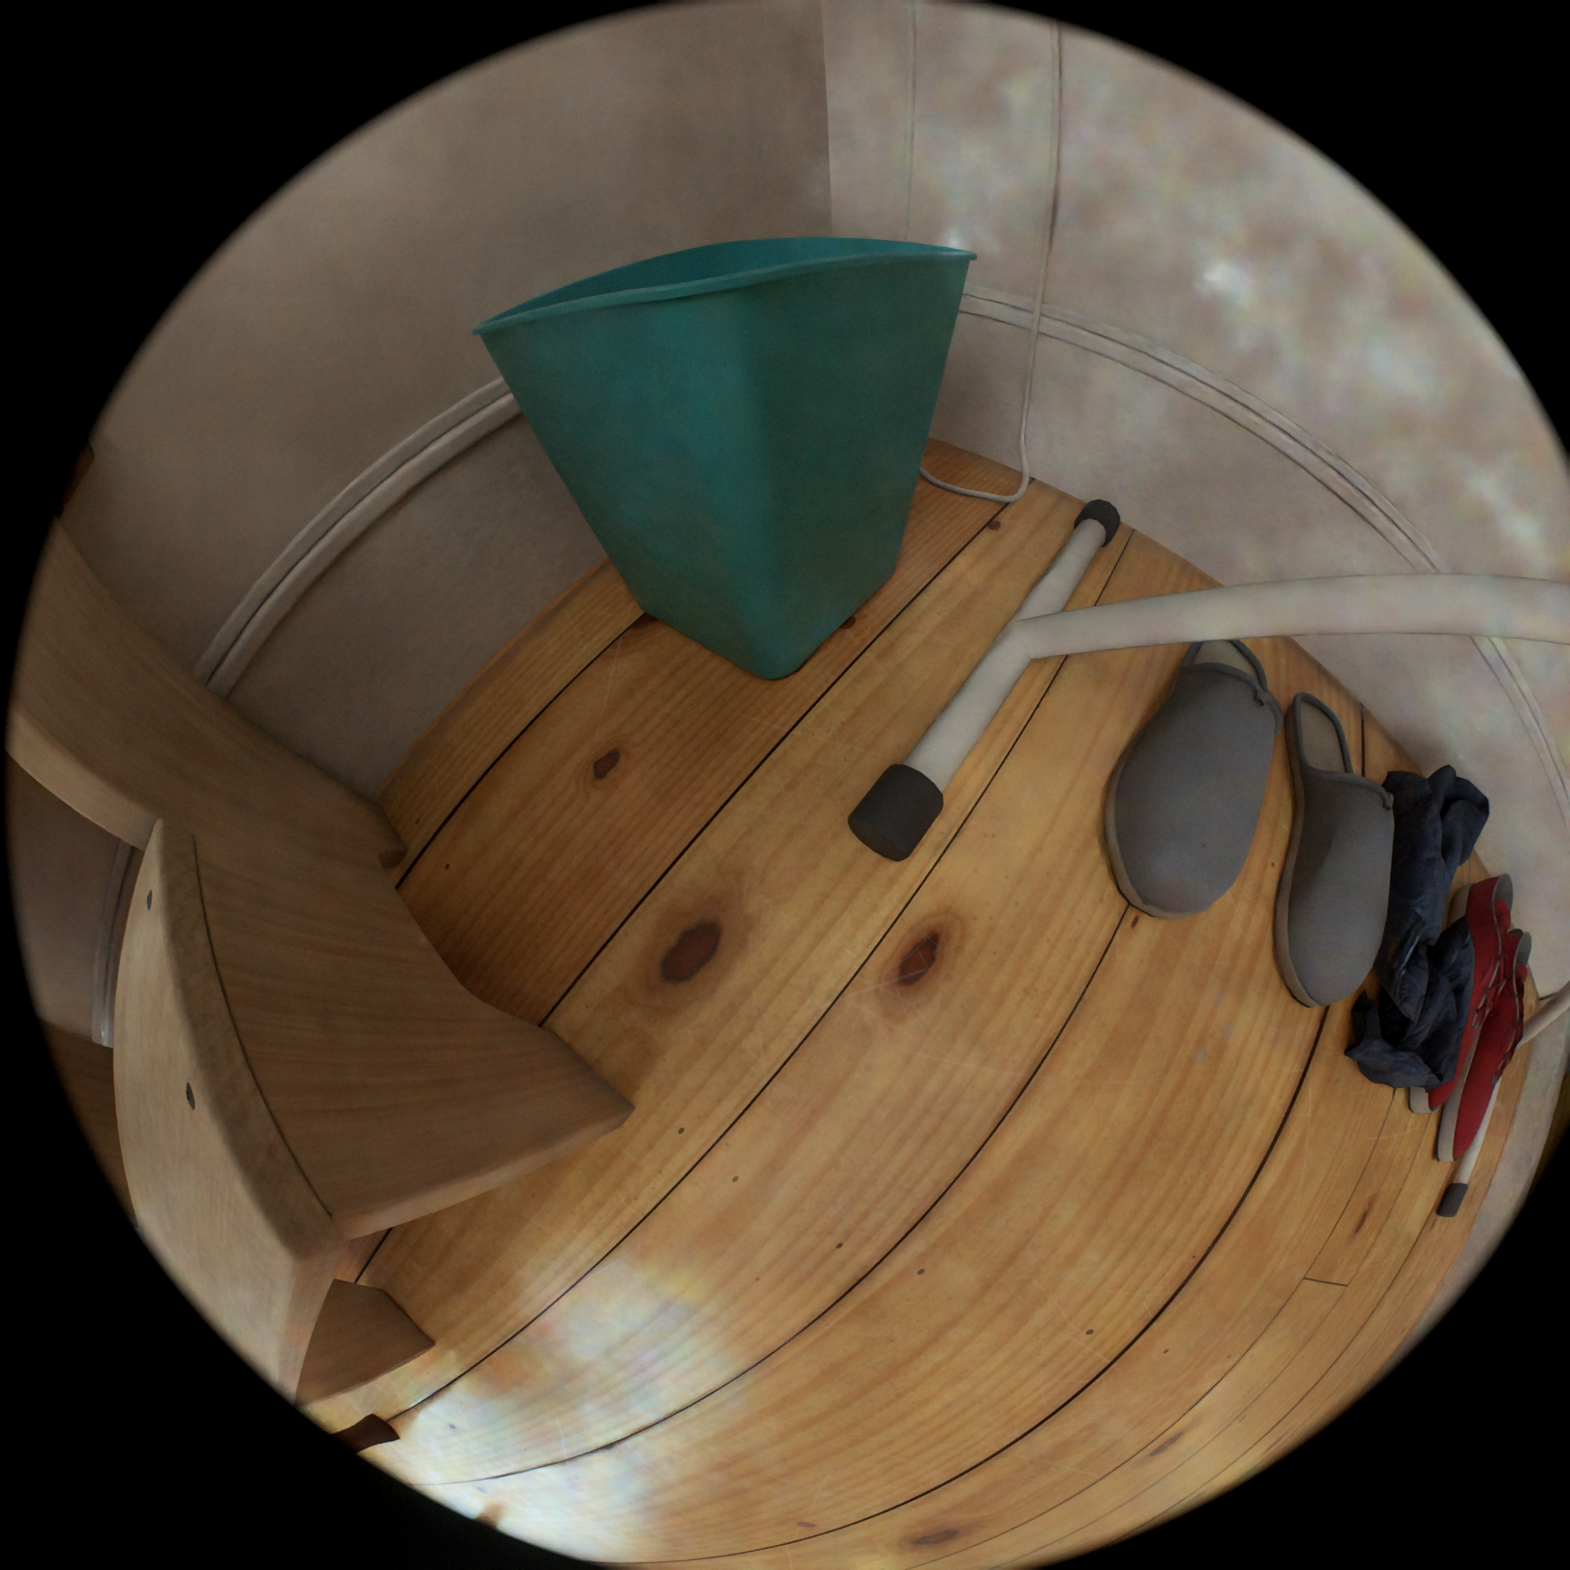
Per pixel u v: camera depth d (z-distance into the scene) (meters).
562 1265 0.168
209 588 0.111
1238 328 0.164
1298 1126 0.173
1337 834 0.204
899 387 0.181
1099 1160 0.191
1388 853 0.181
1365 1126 0.154
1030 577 0.350
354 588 0.203
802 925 0.252
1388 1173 0.122
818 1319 0.159
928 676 0.312
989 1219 0.183
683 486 0.172
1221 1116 0.189
